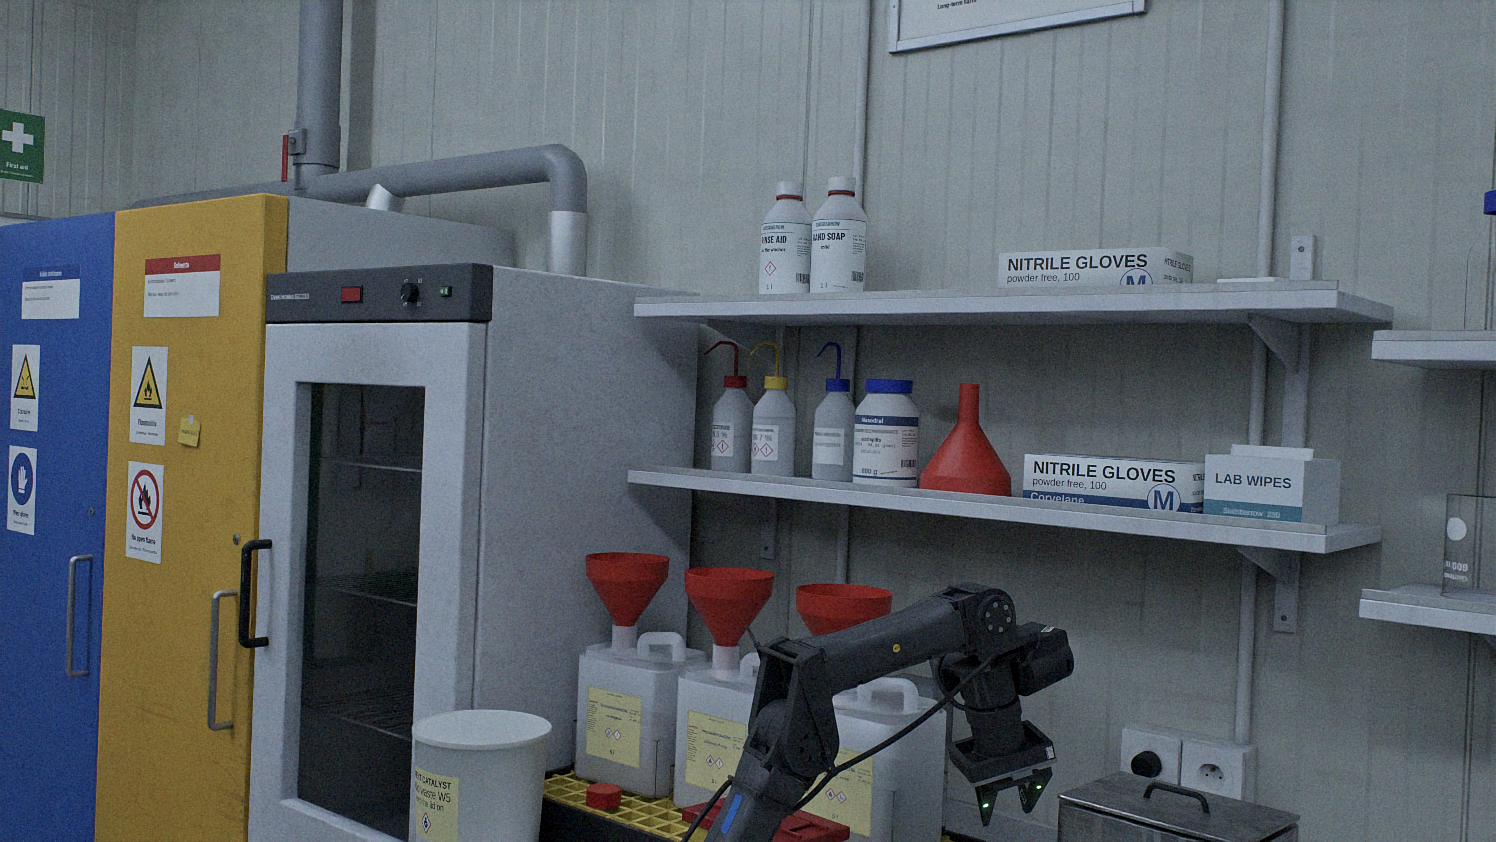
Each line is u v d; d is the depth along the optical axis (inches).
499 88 115.96
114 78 157.72
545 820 80.14
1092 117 80.18
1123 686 78.44
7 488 124.60
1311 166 71.98
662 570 85.21
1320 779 71.28
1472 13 67.09
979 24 85.03
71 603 111.91
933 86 87.43
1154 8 77.78
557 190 101.88
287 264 98.16
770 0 96.44
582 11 109.26
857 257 85.26
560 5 111.00
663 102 103.21
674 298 88.30
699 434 100.34
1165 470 70.00
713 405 99.47
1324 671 71.21
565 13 110.59
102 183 157.14
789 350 94.88
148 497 106.87
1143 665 77.67
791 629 94.44
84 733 113.65
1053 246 81.71
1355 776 70.15
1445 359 58.43
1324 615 71.24
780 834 61.14
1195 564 75.77
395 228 105.10
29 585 121.19
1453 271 67.47
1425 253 68.31
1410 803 68.44
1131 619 78.18
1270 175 72.65
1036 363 82.35
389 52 126.46
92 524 113.25
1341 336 70.87
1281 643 72.66
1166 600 76.83
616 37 106.66
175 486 104.14
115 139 158.09
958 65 86.23
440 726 77.29
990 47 84.73
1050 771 56.95
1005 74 84.01
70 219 116.73
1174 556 76.56
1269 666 73.05
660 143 103.36
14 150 149.48
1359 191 70.39
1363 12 70.40
